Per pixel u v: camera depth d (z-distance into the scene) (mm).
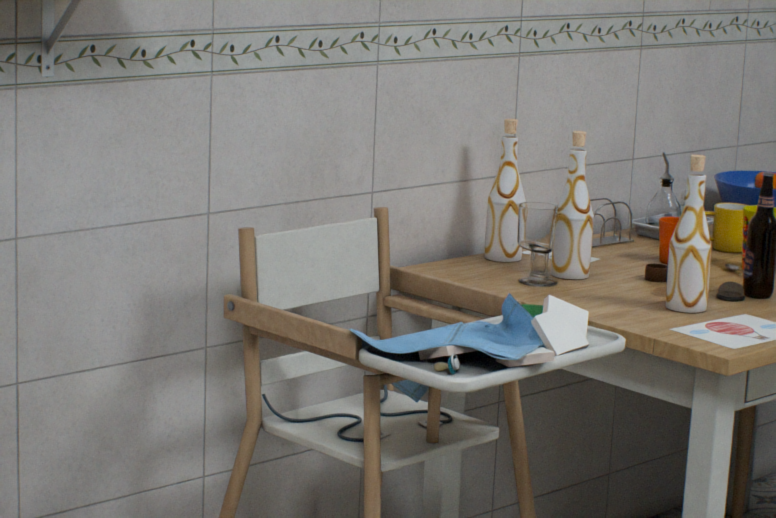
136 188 3047
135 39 2984
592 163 3878
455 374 2758
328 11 3268
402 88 3437
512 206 3541
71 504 3081
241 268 3060
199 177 3137
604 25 3816
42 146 2899
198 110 3106
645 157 4005
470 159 3608
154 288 3116
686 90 4061
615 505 4186
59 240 2958
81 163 2959
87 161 2966
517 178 3549
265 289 3094
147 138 3042
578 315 2943
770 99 4302
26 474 3003
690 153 4118
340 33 3299
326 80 3298
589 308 3221
